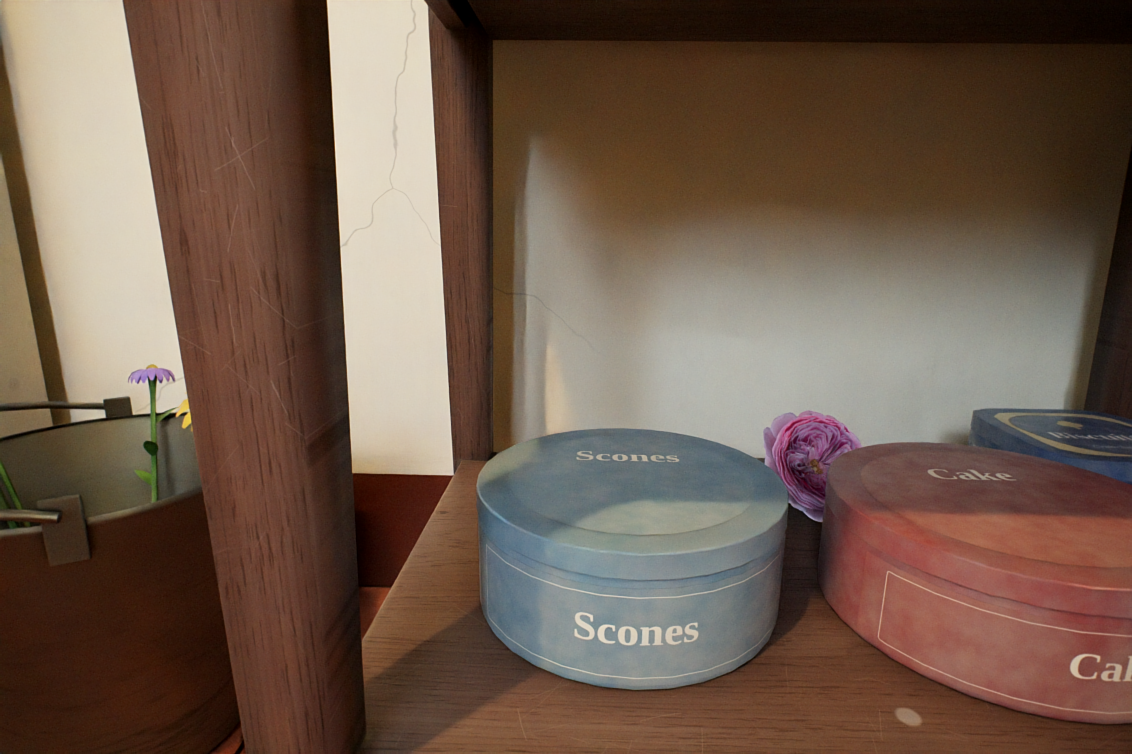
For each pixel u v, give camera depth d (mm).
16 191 741
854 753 320
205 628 541
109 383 794
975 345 754
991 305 742
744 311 752
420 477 813
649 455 481
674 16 544
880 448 517
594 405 784
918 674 377
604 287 749
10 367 719
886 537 383
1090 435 572
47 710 488
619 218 730
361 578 850
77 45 702
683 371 771
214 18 210
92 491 663
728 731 333
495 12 540
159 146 221
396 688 360
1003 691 349
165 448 689
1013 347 753
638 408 783
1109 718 338
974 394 768
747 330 757
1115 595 322
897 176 711
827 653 394
